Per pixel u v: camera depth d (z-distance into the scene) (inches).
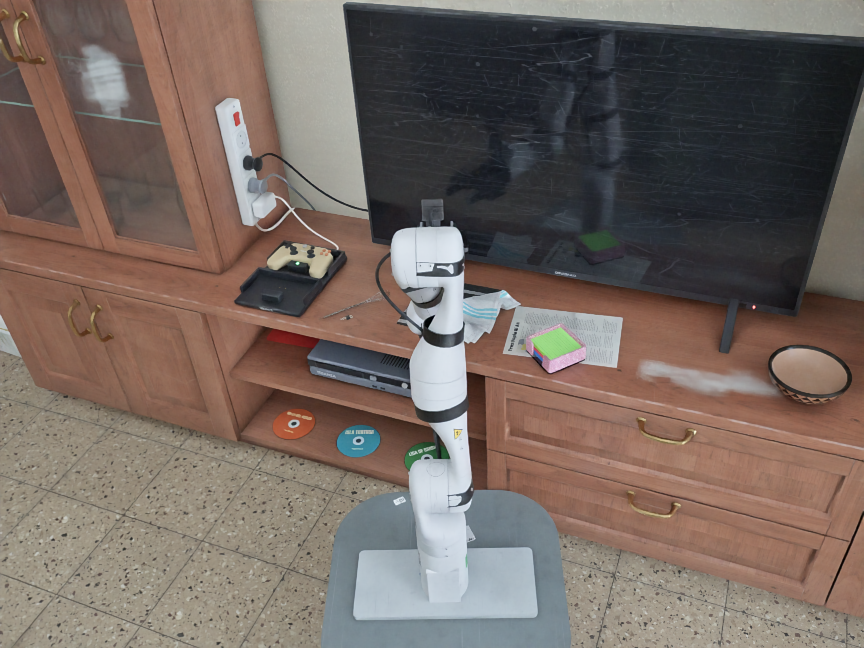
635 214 66.05
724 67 56.61
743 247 64.28
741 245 64.24
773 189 60.55
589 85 60.97
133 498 87.07
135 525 84.26
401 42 64.59
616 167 64.17
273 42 79.58
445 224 73.87
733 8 62.42
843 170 66.68
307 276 76.67
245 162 76.65
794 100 56.22
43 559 81.67
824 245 71.13
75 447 93.43
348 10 64.65
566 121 63.40
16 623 76.28
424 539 57.42
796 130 57.38
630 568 76.95
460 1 70.06
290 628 74.15
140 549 81.89
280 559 79.97
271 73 81.86
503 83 63.45
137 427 95.35
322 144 84.84
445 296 49.06
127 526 84.22
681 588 75.04
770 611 72.82
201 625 74.92
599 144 63.53
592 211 67.37
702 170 61.70
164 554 81.25
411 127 69.00
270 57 80.75
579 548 78.97
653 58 58.03
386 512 68.98
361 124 70.71
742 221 62.99
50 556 81.90
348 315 73.29
